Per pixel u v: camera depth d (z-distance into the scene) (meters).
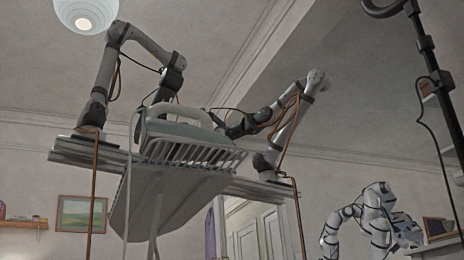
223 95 3.714
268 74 3.009
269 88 3.186
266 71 2.973
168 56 1.250
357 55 3.242
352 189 4.939
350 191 4.918
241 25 2.925
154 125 0.880
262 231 5.601
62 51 3.179
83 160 1.029
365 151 5.066
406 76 3.505
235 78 3.452
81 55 3.231
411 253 1.708
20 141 3.983
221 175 1.037
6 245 3.562
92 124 1.013
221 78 3.550
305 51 2.754
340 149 5.005
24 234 3.643
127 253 3.839
